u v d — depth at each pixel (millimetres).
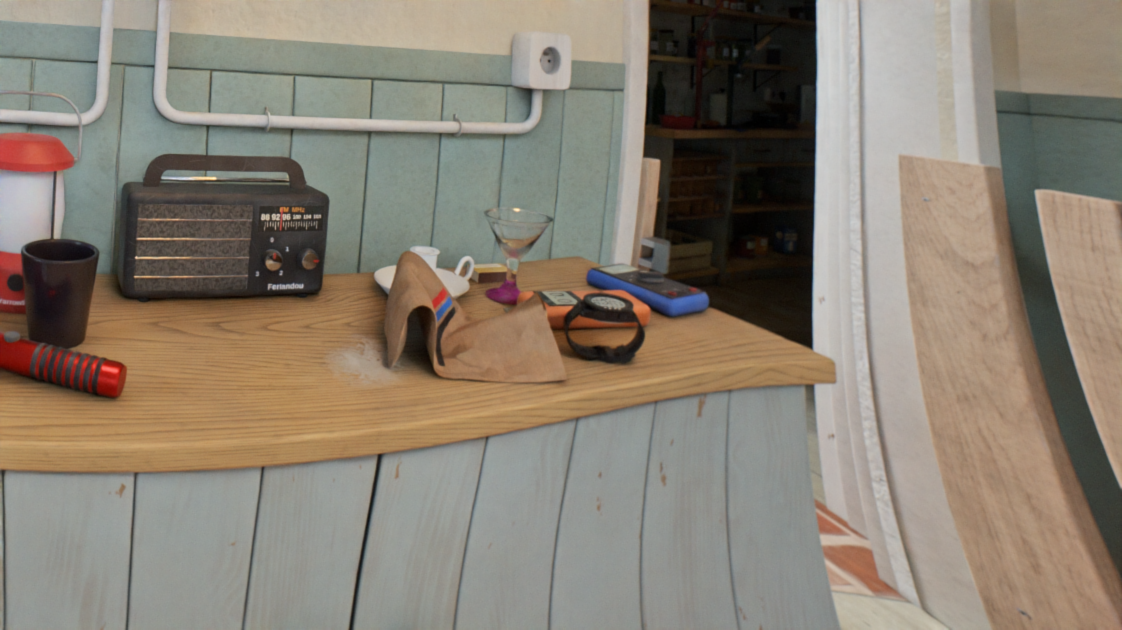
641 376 457
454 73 836
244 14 804
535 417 431
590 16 886
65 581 387
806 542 485
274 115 797
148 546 398
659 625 459
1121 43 983
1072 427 994
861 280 1117
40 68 758
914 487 1070
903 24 1084
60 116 740
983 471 993
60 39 763
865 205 1120
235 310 648
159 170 699
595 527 454
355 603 421
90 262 536
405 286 554
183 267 665
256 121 772
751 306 2381
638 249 850
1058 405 994
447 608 430
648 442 465
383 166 816
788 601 479
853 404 1125
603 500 456
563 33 876
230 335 582
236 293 677
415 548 427
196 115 763
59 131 758
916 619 1064
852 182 1140
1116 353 905
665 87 3100
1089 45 1000
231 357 533
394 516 426
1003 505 984
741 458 480
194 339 569
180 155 704
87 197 759
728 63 2910
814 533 487
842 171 1158
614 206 872
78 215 757
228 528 407
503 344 516
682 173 2707
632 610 456
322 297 695
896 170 1081
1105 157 984
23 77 755
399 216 816
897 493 1087
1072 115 1003
